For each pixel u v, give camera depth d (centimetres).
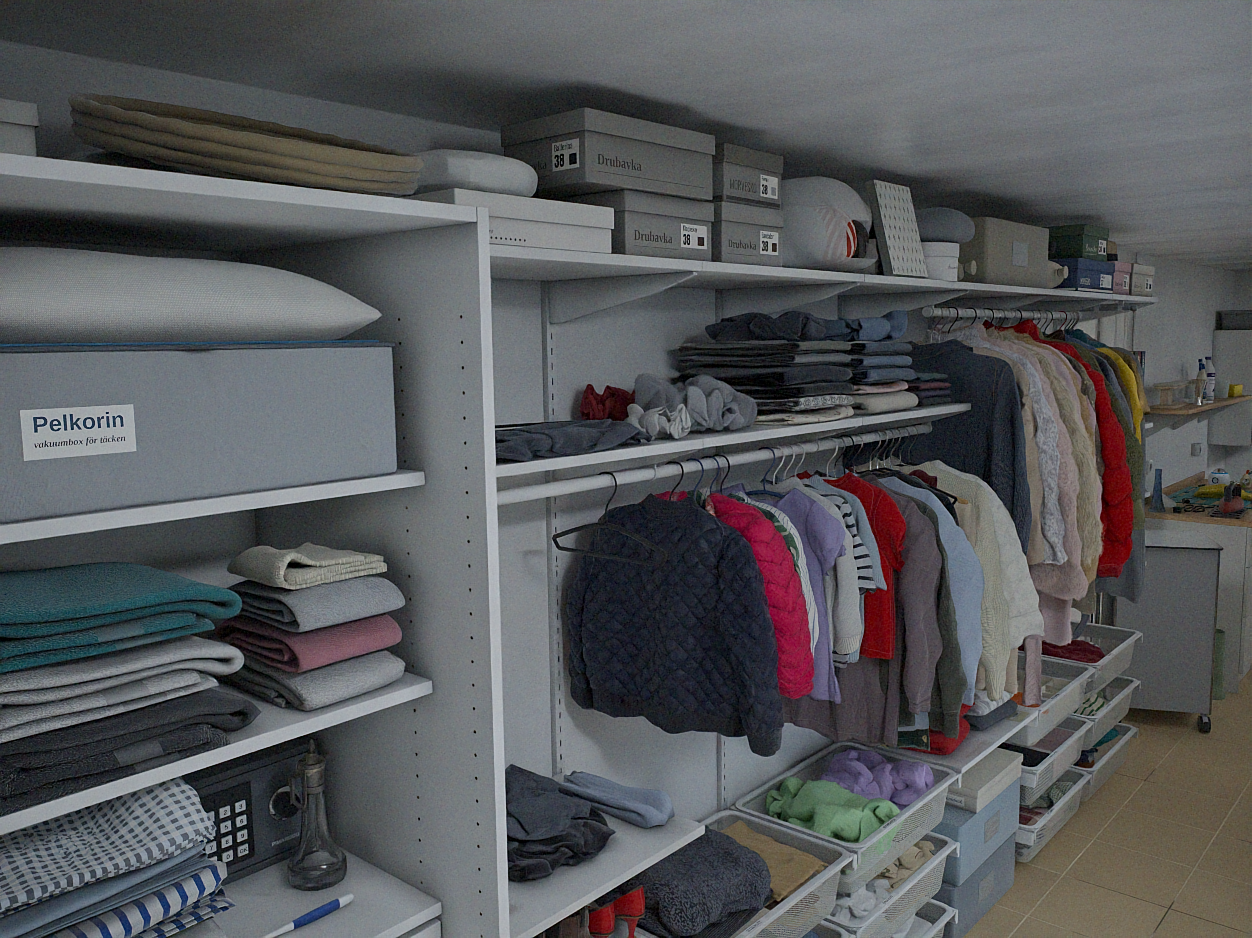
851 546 227.6
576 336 227.4
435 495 137.7
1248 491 617.3
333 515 154.2
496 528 132.7
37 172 89.8
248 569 133.9
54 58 144.9
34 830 119.8
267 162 107.3
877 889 281.4
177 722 116.4
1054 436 283.0
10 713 104.3
